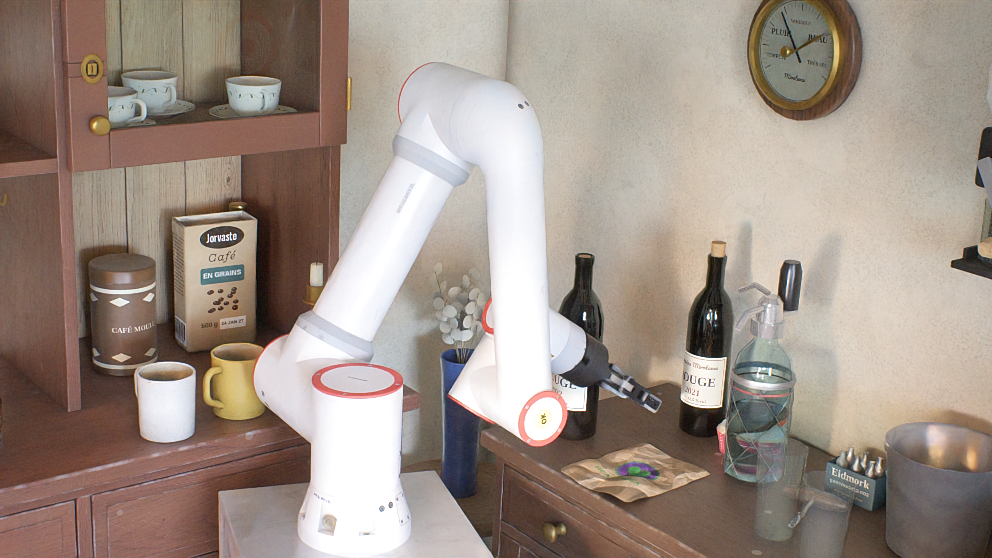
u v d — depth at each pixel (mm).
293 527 1927
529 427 1983
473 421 2712
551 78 2763
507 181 1872
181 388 2042
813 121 2275
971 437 2053
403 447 2970
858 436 2295
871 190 2205
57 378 2164
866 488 2136
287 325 2498
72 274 2092
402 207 1952
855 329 2269
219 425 2127
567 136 2751
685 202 2526
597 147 2688
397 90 2728
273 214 2480
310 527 1875
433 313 2924
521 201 1882
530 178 1876
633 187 2626
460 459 2730
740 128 2399
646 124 2575
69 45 1979
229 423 2135
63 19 1974
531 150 1869
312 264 2218
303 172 2378
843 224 2257
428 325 2925
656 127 2556
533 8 2776
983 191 2051
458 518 1974
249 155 2518
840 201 2255
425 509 1995
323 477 1859
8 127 2173
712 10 2410
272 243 2498
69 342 2118
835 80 2193
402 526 1892
